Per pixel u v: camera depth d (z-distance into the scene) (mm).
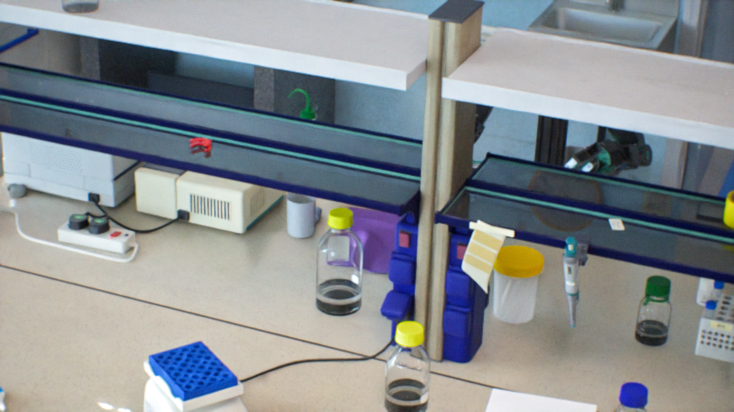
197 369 2584
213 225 3390
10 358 2862
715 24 5267
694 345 2980
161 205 3428
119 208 3497
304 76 5474
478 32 2680
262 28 2763
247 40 2697
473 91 2508
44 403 2720
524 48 2698
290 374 2840
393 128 5841
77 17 2780
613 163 3563
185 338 2953
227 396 2560
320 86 5646
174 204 3412
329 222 2989
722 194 5790
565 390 2812
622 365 2902
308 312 3064
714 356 2931
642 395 2545
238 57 2671
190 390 2530
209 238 3365
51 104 3097
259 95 5269
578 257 2498
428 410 2737
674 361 2920
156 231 3390
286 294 3132
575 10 5215
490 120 5651
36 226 3397
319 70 2614
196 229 3406
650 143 5421
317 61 2607
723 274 2462
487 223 2613
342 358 2886
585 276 3244
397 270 2831
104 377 2810
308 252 3314
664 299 2936
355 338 2972
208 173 2810
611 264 3300
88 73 5540
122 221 3433
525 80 2542
